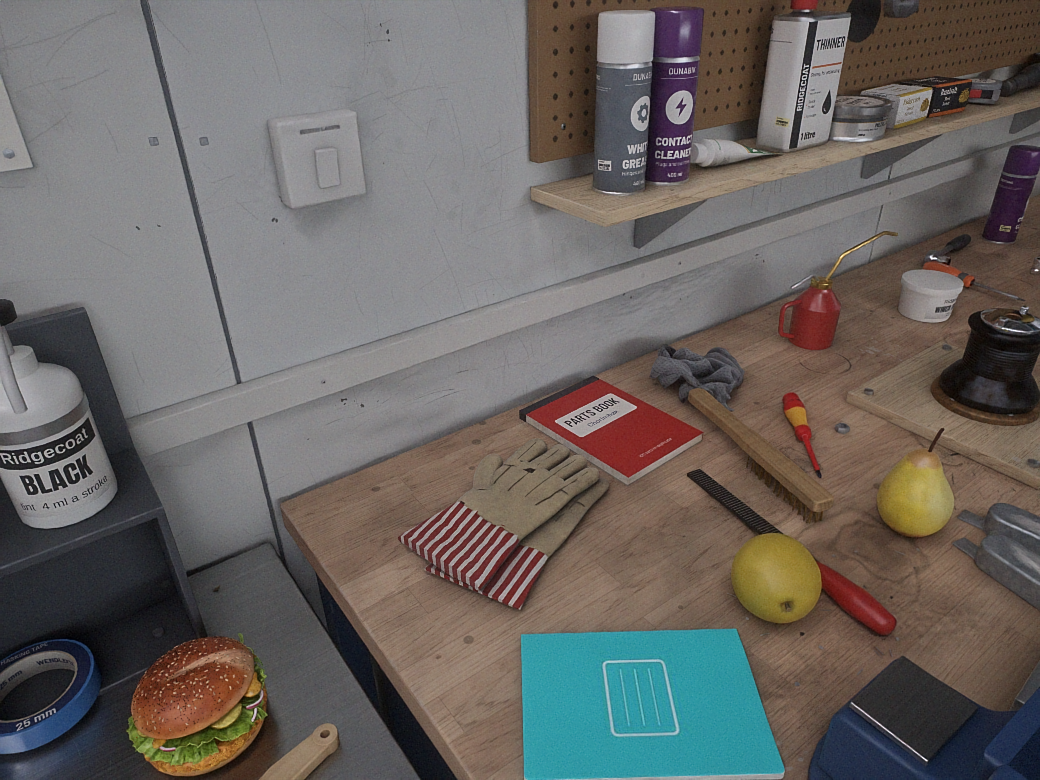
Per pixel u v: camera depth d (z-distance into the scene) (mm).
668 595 761
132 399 761
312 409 894
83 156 650
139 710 642
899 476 799
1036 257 1463
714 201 1184
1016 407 974
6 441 581
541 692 656
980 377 992
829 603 746
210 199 727
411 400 980
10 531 630
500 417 1061
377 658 736
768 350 1218
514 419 1056
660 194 903
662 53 862
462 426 1054
